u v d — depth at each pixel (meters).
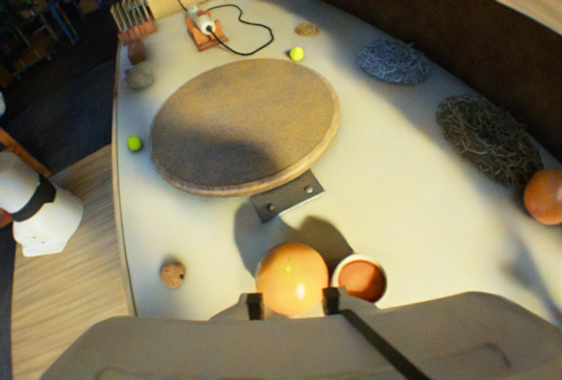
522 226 0.288
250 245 0.338
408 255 0.300
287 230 0.343
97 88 2.503
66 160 1.871
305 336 0.093
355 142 0.413
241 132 0.414
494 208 0.312
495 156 0.339
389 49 0.533
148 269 0.334
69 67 3.160
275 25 0.711
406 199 0.343
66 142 2.021
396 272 0.291
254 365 0.078
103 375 0.071
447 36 0.454
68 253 0.502
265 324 0.104
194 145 0.413
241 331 0.099
